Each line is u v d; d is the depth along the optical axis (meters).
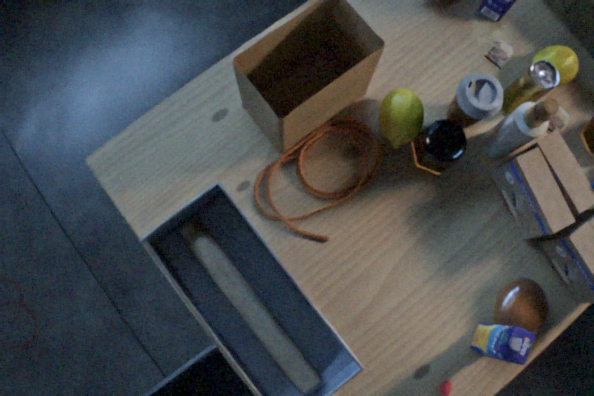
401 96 0.825
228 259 0.658
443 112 0.891
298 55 0.858
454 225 0.854
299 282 0.833
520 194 0.800
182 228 0.687
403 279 0.836
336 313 0.825
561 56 0.841
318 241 0.846
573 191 0.759
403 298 0.830
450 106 0.853
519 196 0.805
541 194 0.757
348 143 0.878
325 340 0.662
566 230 0.789
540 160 0.767
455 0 0.889
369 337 0.818
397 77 0.902
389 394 0.801
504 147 0.813
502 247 0.848
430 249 0.846
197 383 1.590
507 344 0.664
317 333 0.664
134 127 0.879
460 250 0.846
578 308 0.829
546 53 0.852
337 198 0.855
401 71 0.905
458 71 0.907
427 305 0.828
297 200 0.859
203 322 0.621
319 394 0.617
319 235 0.841
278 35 0.735
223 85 0.895
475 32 0.922
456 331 0.821
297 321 0.666
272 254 0.608
